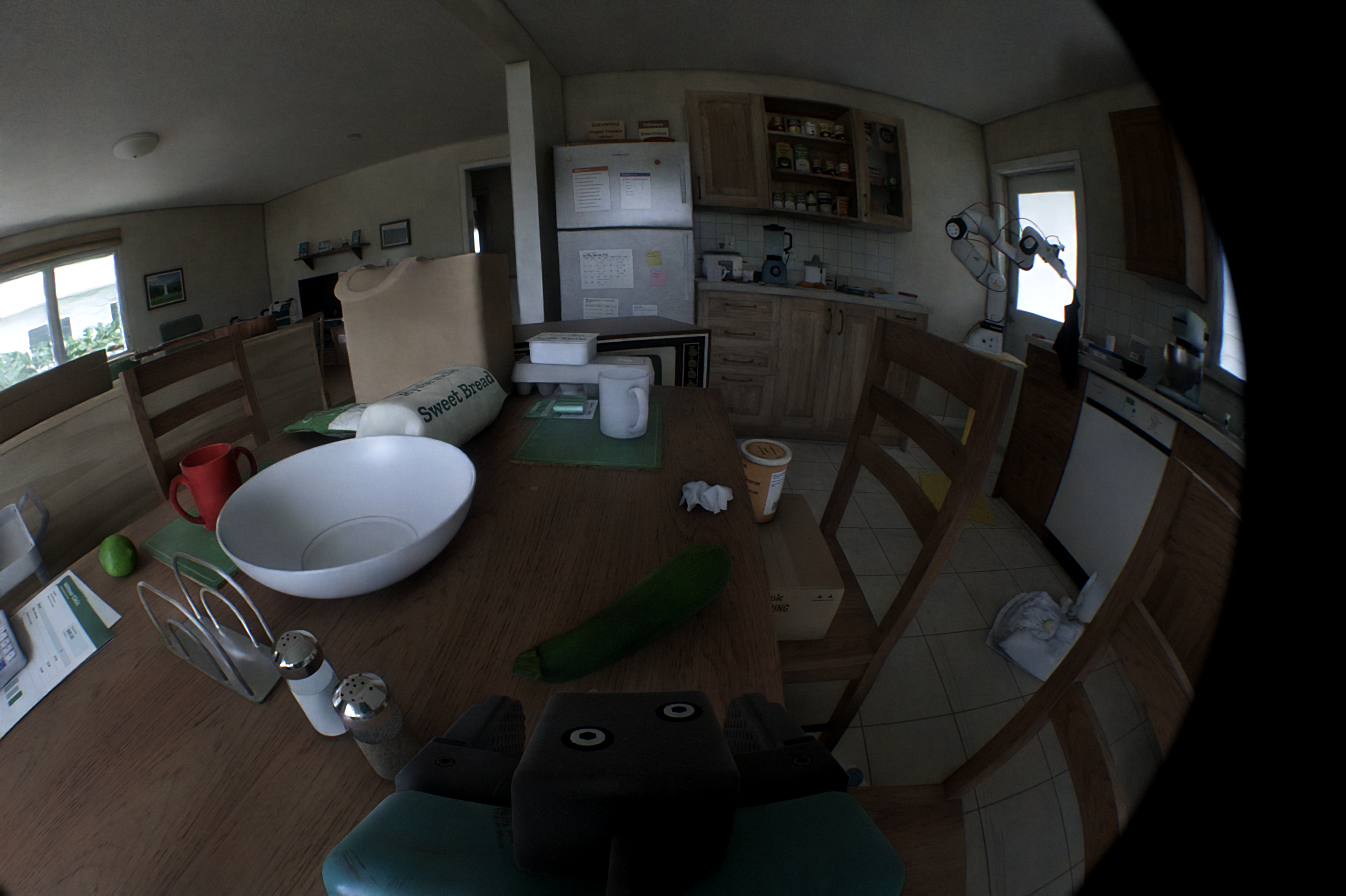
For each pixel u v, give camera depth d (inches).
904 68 50.85
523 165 80.63
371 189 170.99
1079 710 4.58
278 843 5.87
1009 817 11.11
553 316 100.08
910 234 81.70
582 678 11.42
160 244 135.34
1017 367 69.92
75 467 26.91
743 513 18.65
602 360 35.47
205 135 81.87
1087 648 5.57
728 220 98.11
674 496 20.60
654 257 83.64
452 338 31.21
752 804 2.25
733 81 81.88
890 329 25.62
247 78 61.29
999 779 15.67
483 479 23.40
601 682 11.22
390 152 153.82
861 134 67.86
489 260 30.85
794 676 23.18
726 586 14.42
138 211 118.88
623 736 2.27
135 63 34.59
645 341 49.42
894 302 72.48
